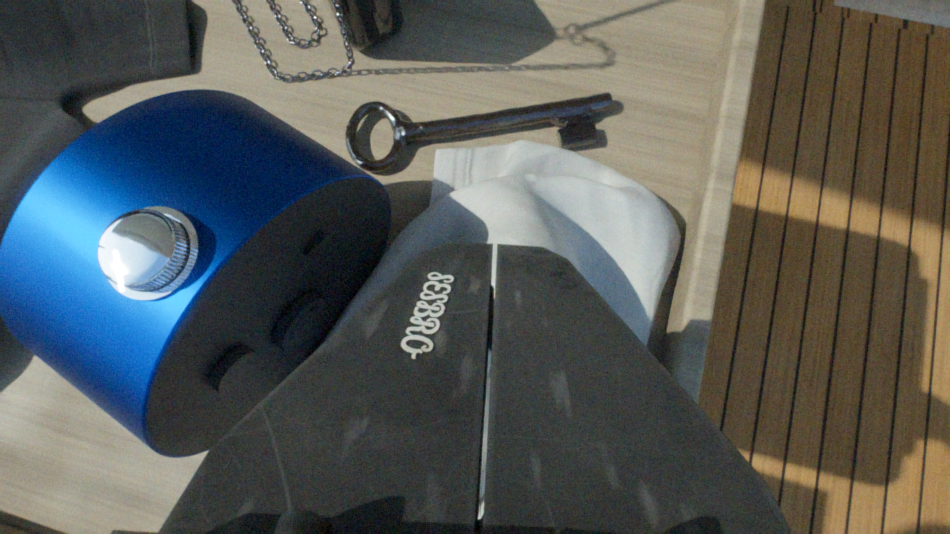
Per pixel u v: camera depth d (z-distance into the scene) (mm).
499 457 62
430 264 102
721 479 60
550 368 76
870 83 987
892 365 871
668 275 217
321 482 59
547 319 86
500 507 56
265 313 151
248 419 67
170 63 256
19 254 125
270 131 150
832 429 853
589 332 84
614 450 63
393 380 73
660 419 68
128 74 256
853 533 817
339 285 191
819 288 905
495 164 231
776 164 959
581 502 57
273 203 128
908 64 992
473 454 62
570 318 87
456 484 58
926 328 881
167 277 115
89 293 121
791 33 1019
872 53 1001
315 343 203
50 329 128
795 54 1008
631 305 210
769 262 919
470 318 86
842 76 993
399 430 65
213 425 163
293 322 160
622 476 60
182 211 123
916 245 914
